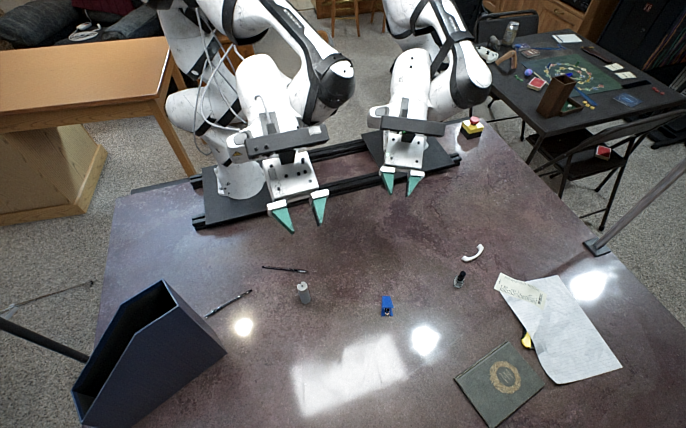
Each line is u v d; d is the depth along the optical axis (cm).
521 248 109.9
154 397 77.8
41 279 181.2
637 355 88.7
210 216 112.7
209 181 123.0
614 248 193.1
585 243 109.8
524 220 117.2
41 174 182.2
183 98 89.2
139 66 174.1
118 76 167.9
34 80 165.6
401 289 100.8
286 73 317.1
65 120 162.4
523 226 115.6
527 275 103.7
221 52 236.7
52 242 196.3
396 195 124.7
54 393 146.4
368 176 125.5
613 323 94.2
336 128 264.0
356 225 116.0
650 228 202.0
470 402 81.7
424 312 96.3
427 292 100.2
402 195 124.7
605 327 93.4
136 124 267.6
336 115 274.8
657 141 249.6
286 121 55.2
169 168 235.6
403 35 96.4
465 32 67.5
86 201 212.6
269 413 80.5
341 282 102.3
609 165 171.0
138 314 69.1
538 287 100.1
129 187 224.1
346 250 109.5
